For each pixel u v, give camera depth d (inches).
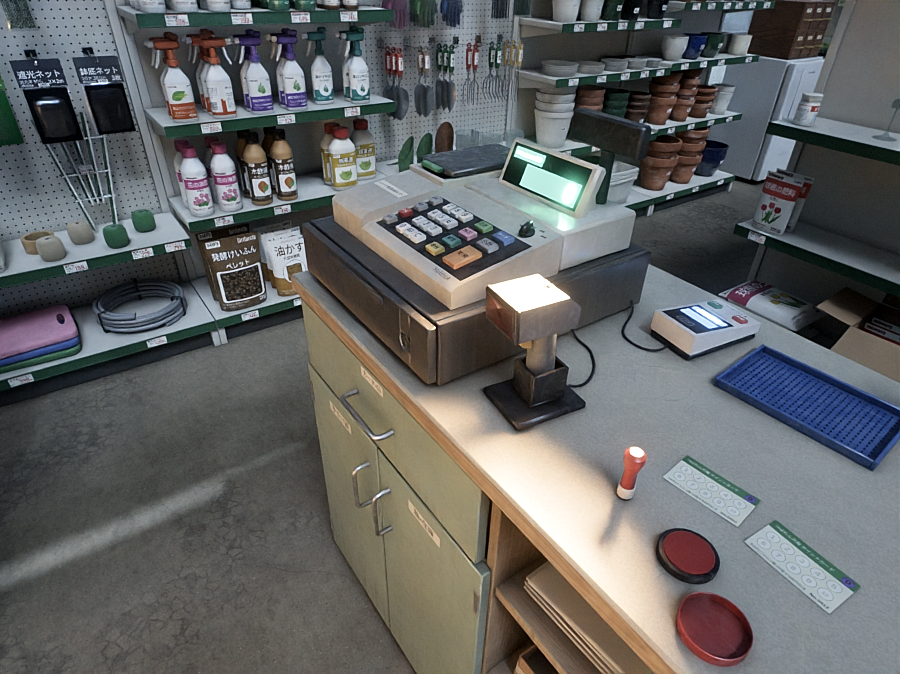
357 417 35.01
